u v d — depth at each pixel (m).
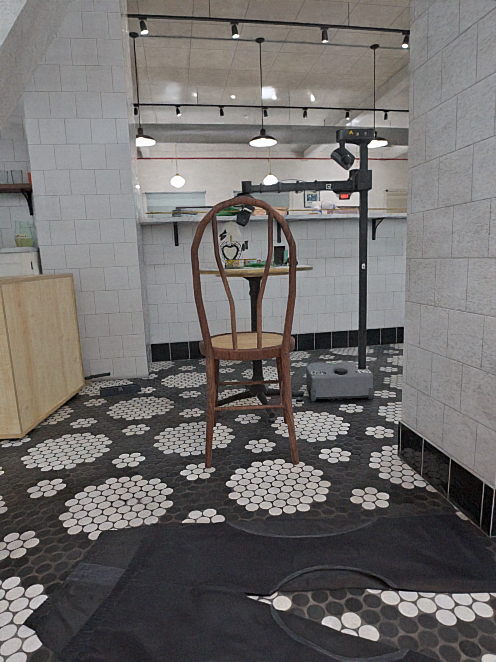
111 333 2.838
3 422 1.891
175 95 7.070
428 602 0.947
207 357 1.601
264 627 0.892
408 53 5.825
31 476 1.595
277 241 3.369
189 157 10.121
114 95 2.591
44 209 2.635
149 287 3.265
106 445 1.851
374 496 1.383
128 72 2.876
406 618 0.908
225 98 7.297
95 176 2.653
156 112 7.848
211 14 4.730
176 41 5.297
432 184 1.322
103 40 2.527
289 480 1.506
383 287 3.599
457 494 1.288
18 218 3.022
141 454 1.753
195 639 0.868
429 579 0.990
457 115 1.180
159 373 3.018
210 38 5.233
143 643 0.850
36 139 2.558
